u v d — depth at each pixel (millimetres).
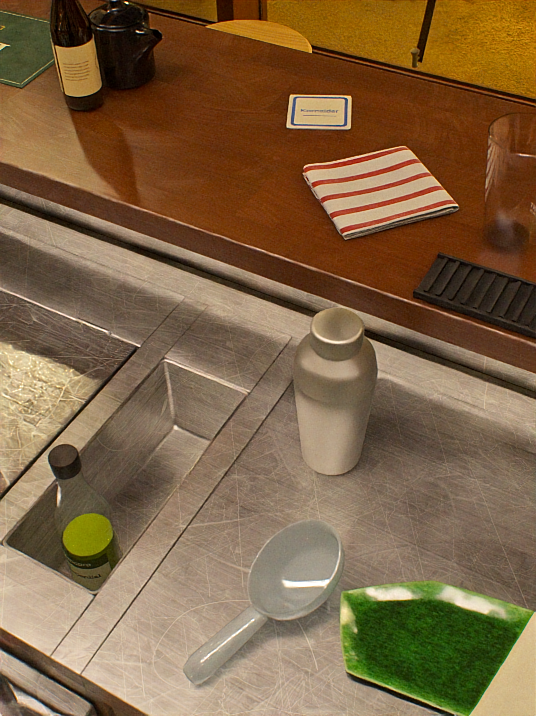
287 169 1195
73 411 1143
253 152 1225
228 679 892
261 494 1048
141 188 1172
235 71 1385
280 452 1091
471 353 1094
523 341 960
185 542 1005
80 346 1226
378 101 1312
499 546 992
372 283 1029
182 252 1251
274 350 1214
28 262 1358
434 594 936
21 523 1031
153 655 912
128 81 1336
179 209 1138
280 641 919
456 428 1111
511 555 983
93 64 1267
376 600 934
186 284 1275
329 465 1044
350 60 3311
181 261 1266
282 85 1351
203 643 920
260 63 1401
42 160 1224
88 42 1241
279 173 1189
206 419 1256
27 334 1245
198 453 1274
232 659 907
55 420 1133
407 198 1128
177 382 1230
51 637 928
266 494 1048
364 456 1084
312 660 904
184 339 1233
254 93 1337
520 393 1081
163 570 981
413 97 1318
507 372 1085
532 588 955
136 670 901
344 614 919
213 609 946
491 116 1276
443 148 1221
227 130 1266
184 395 1243
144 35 1284
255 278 1208
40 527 1072
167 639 924
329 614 939
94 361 1205
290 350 1214
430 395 1151
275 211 1130
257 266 1098
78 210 1209
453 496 1040
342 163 1184
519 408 1098
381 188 1147
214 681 891
